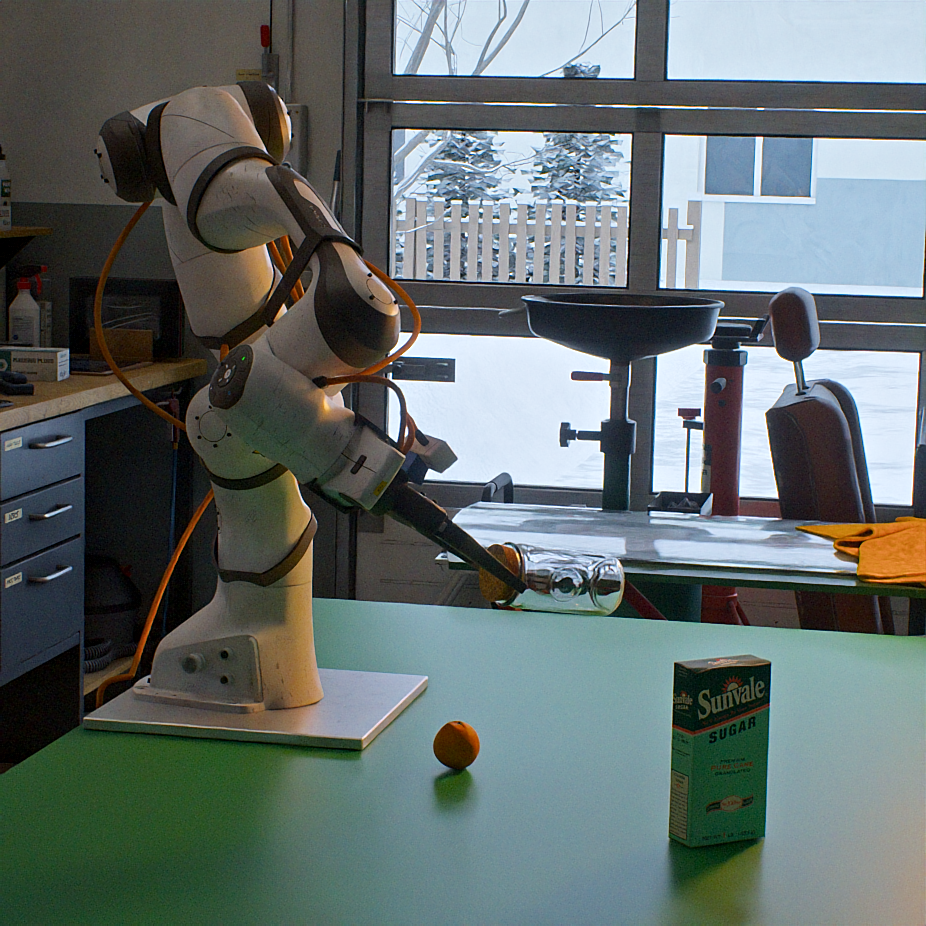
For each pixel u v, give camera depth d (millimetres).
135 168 2556
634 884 2112
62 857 2151
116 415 6292
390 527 6120
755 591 5944
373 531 6128
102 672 5685
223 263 2649
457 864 2158
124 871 2114
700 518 3810
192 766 2478
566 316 4620
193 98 2490
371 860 2164
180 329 6055
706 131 5822
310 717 2645
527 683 2906
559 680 2927
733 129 5808
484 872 2136
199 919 1987
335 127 6070
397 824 2282
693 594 4756
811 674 2998
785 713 2782
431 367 6039
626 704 2807
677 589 4709
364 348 2290
